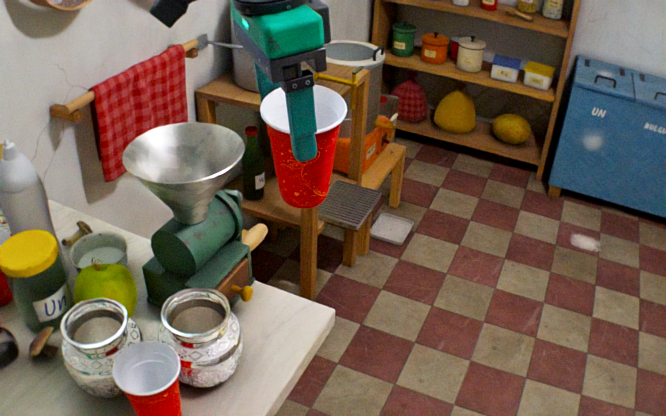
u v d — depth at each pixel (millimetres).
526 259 2301
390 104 2682
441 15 2899
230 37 1733
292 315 839
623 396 1700
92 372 631
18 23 1000
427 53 2802
